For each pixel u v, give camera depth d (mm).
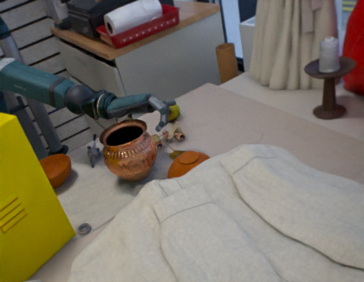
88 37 1547
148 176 926
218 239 488
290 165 596
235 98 1131
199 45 1439
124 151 837
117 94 1411
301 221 483
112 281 529
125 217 615
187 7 1492
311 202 501
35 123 2242
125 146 834
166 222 538
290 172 565
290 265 438
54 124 2297
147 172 887
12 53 1270
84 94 923
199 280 447
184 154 865
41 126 1423
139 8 1333
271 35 1089
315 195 508
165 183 595
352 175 740
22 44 2037
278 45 1100
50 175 1040
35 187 724
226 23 2420
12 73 983
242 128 987
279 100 1109
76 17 1543
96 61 1456
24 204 713
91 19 1399
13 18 1967
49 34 2079
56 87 938
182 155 864
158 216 552
